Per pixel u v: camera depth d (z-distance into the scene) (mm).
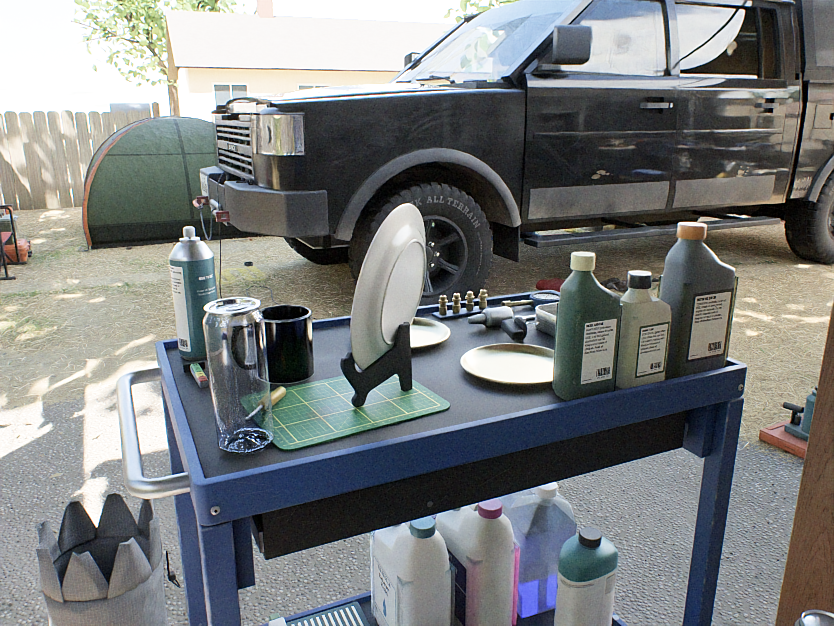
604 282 4621
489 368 1026
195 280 1024
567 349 892
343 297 4472
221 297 4169
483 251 3953
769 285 4746
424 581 1207
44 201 8357
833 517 952
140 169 6128
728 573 1792
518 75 3829
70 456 2408
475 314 1302
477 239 3915
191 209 6280
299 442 793
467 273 3959
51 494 2168
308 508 794
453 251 4015
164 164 6226
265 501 720
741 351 3445
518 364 1042
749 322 3920
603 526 1993
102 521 1456
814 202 5137
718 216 5072
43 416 2729
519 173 3907
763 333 3723
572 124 3969
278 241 6422
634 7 4670
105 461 2375
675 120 4283
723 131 4480
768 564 1828
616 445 987
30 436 2560
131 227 6096
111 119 8436
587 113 3994
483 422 822
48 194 8356
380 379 901
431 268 3954
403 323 927
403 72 5369
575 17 3948
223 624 738
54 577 1259
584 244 6188
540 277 5003
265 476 713
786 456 2389
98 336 3698
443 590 1232
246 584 760
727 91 4420
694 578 1116
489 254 3983
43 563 1260
